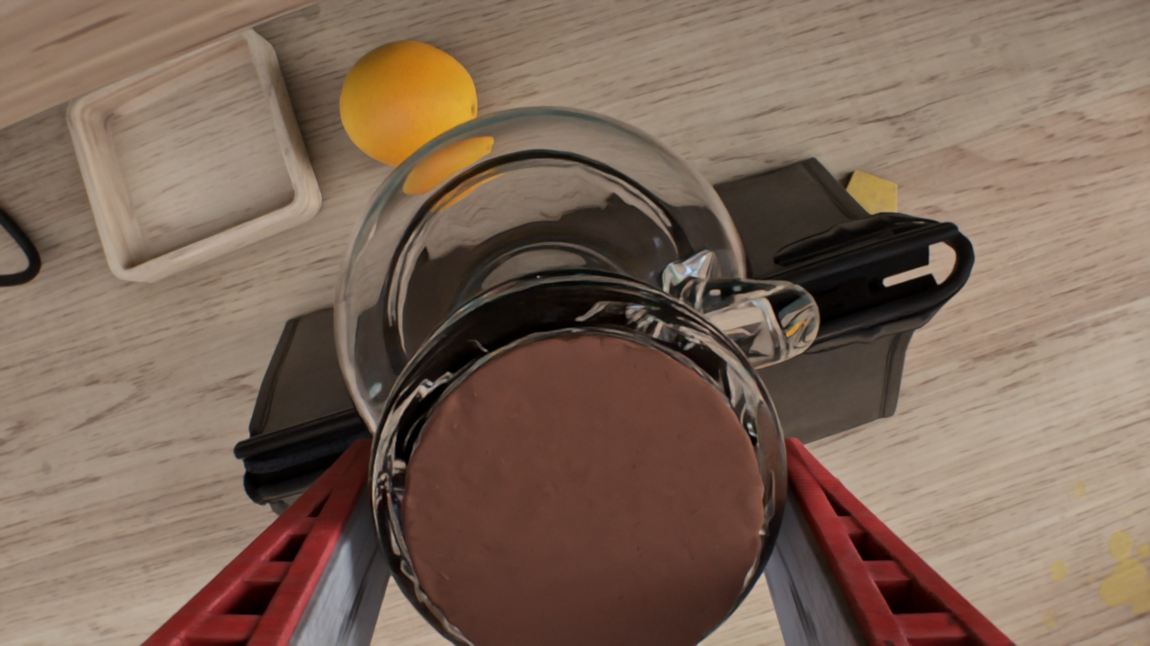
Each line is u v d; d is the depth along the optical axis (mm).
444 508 93
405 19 485
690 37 473
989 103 461
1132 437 453
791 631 102
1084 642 454
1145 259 454
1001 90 461
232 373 490
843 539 93
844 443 465
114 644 494
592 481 92
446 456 92
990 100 461
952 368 461
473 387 91
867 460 464
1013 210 459
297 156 463
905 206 464
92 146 477
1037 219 458
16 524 499
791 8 469
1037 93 459
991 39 461
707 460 92
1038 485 457
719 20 472
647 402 91
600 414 91
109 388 496
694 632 95
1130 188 455
